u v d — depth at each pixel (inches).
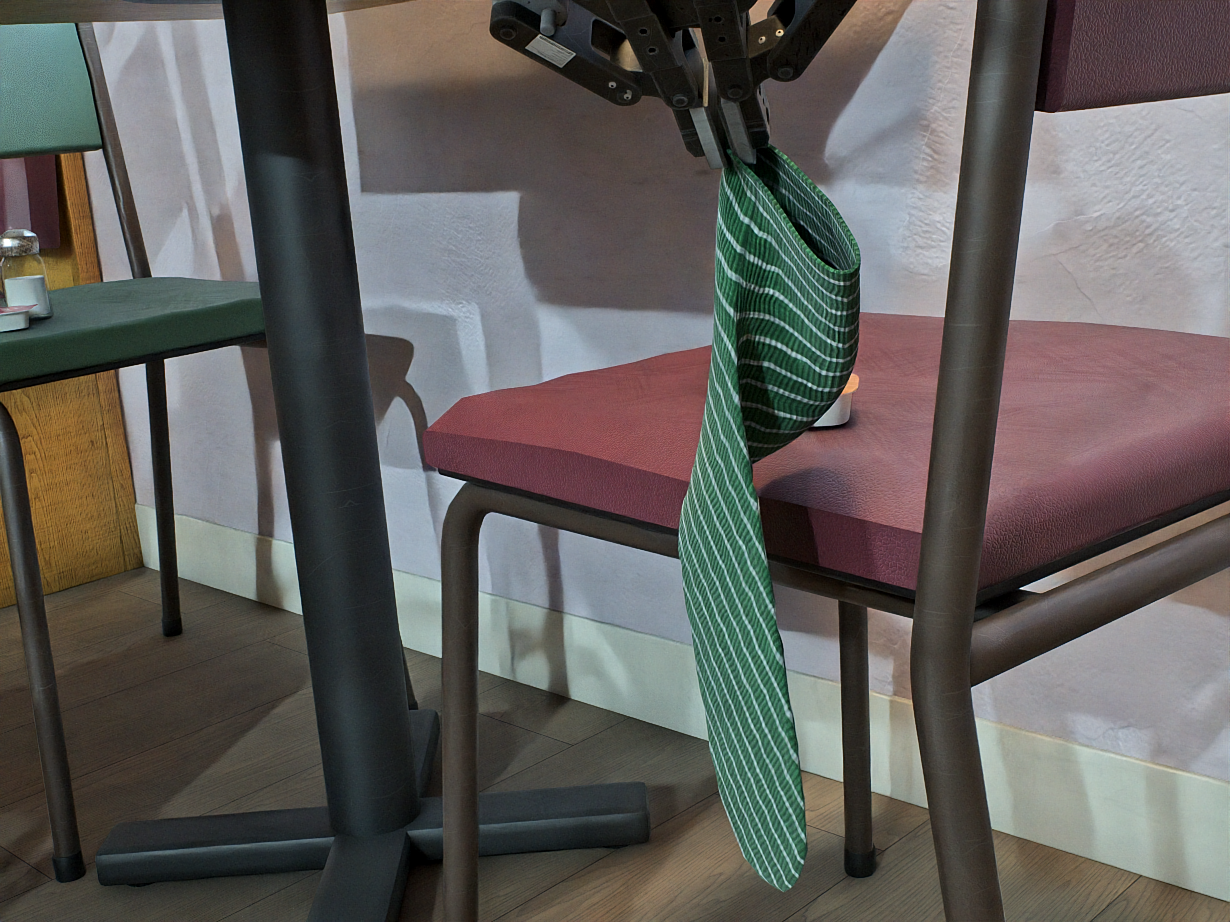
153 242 79.12
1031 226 44.16
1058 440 25.74
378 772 48.75
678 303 54.44
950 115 45.20
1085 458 24.63
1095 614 23.34
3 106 64.83
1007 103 18.52
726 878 47.84
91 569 85.01
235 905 48.61
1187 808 44.48
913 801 51.59
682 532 24.77
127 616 78.56
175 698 66.70
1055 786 47.49
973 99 18.76
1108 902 44.76
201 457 80.56
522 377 61.21
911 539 22.87
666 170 53.45
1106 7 18.88
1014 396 29.63
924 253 46.87
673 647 58.14
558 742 58.96
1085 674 46.18
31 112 65.68
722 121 20.69
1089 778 46.57
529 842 49.54
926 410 28.98
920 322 38.18
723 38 19.00
